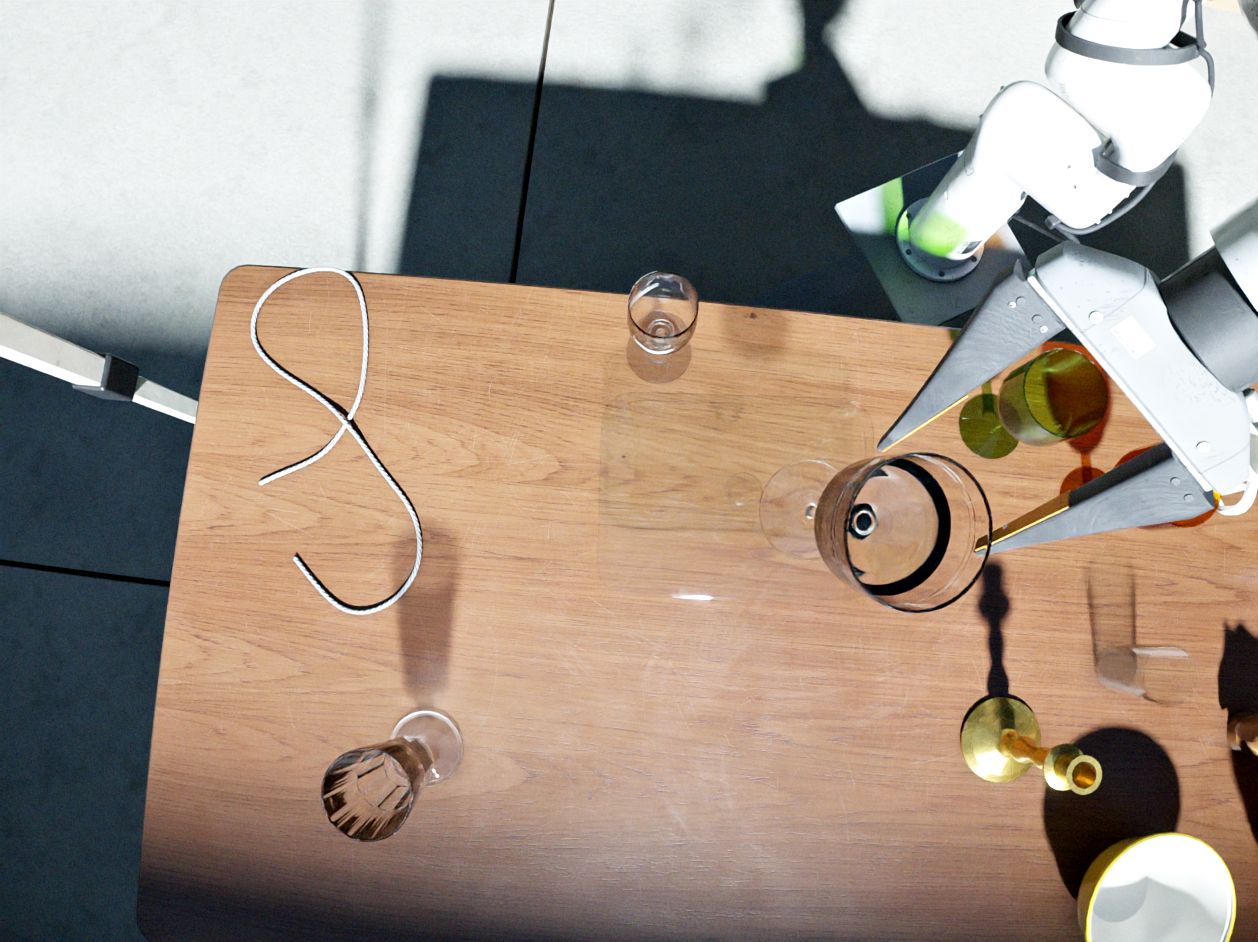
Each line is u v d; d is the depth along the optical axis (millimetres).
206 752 765
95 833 1454
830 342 821
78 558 1521
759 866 757
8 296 1588
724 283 1598
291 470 796
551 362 816
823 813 763
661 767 768
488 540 794
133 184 1620
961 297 1028
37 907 1433
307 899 749
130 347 1575
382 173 1624
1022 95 731
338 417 799
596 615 785
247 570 788
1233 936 747
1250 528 801
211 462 801
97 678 1492
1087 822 762
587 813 762
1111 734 774
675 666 780
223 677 774
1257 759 770
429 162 1627
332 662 778
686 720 774
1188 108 624
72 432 1552
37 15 1676
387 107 1643
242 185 1619
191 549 790
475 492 799
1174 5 570
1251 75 1679
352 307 822
